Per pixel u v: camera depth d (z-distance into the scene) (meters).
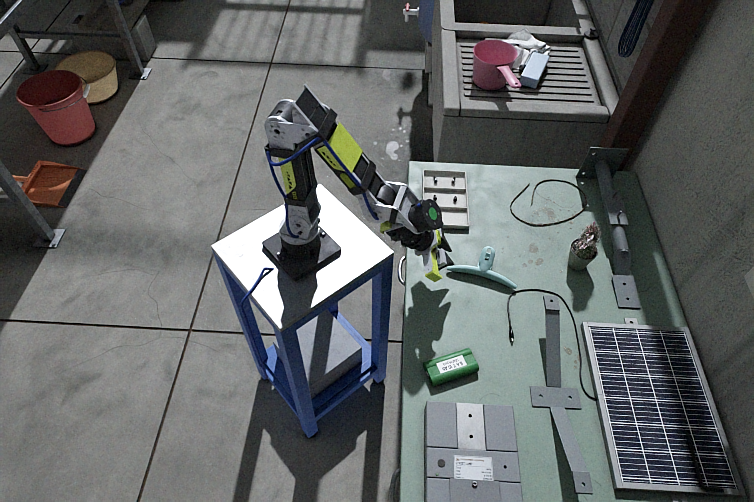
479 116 1.609
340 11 3.459
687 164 1.254
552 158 1.724
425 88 2.970
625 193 1.457
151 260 2.220
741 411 1.023
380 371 1.816
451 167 1.508
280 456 1.745
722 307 1.096
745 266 1.032
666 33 1.209
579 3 1.982
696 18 1.178
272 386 1.892
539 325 1.201
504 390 1.105
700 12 1.167
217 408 1.840
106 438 1.772
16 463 1.719
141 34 2.981
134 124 2.746
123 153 2.612
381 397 1.873
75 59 2.861
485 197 1.439
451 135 1.671
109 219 2.353
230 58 3.118
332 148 0.974
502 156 1.729
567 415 1.075
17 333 2.004
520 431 1.054
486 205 1.422
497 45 1.686
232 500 1.662
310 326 1.754
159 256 2.233
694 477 0.990
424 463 1.014
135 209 2.391
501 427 1.012
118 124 2.744
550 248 1.336
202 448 1.757
